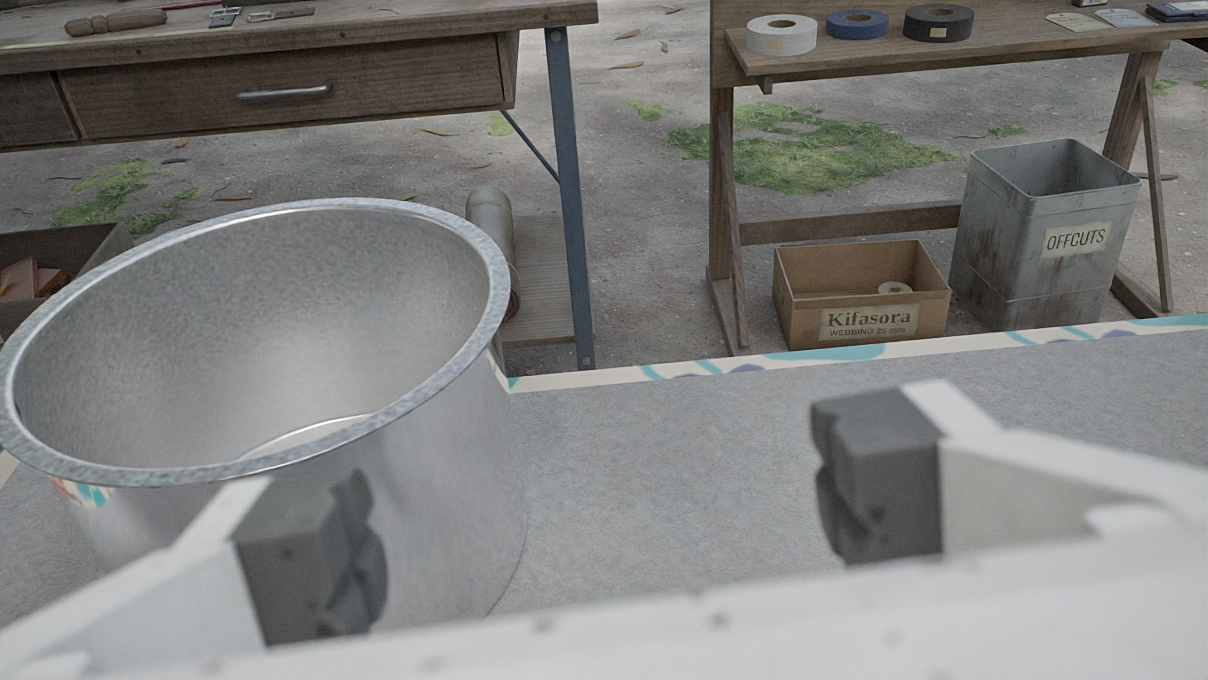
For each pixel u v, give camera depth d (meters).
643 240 2.313
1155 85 2.922
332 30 1.169
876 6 1.698
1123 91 1.863
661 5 4.204
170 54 1.177
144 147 3.133
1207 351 0.432
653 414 0.422
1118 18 1.582
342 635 0.087
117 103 1.238
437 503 0.286
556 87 1.262
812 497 0.370
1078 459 0.073
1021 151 1.865
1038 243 1.716
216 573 0.082
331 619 0.087
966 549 0.082
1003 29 1.584
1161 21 1.558
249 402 0.406
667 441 0.406
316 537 0.084
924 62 1.764
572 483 0.387
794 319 1.817
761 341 1.904
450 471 0.287
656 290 2.105
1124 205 1.697
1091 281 1.789
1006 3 1.707
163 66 1.212
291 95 1.213
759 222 1.972
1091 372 0.425
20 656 0.068
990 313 1.852
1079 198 1.672
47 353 0.309
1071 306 1.818
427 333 0.396
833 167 2.586
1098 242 1.736
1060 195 1.660
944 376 0.430
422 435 0.270
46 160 3.096
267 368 0.404
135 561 0.268
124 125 1.256
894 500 0.084
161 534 0.255
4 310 1.550
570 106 1.278
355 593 0.092
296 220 0.372
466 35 1.208
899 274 2.005
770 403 0.423
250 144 3.083
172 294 0.361
